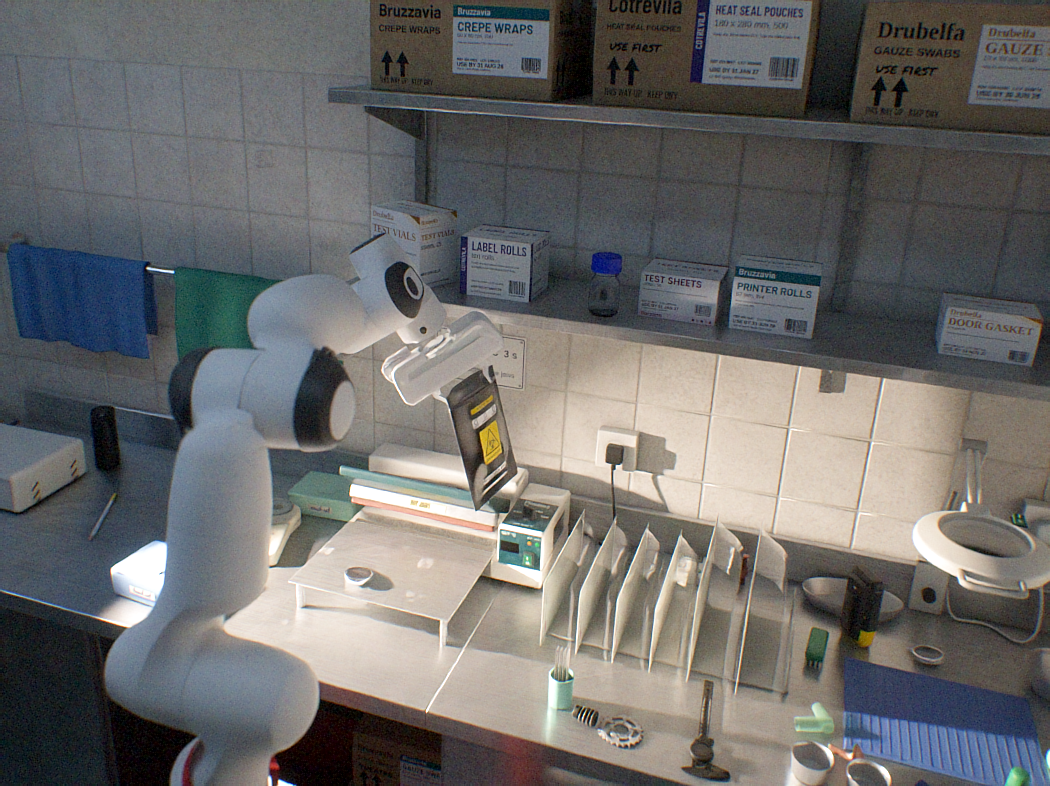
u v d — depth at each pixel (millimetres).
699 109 1443
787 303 1545
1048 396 1383
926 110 1340
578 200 1811
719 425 1859
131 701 1017
